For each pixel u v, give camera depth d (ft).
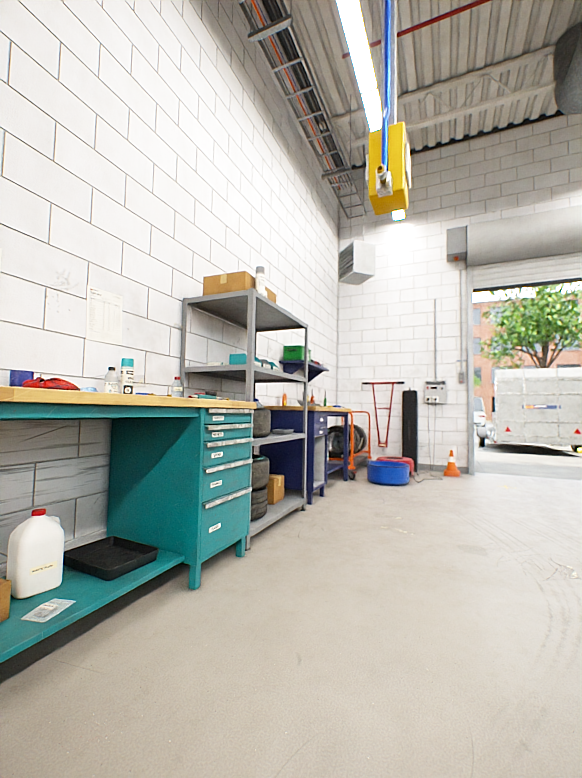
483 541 7.745
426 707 3.339
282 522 8.811
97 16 6.127
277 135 12.717
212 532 5.734
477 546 7.445
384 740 2.994
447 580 5.897
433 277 17.668
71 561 4.909
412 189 18.346
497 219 15.952
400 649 4.152
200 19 8.726
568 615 4.926
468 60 13.665
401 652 4.100
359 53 9.819
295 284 14.166
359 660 3.955
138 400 4.289
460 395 16.854
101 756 2.812
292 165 13.956
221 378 9.465
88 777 2.651
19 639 3.413
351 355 19.117
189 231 8.299
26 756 2.801
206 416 5.610
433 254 17.735
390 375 18.224
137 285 6.886
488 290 16.404
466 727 3.133
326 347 17.792
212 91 9.159
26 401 3.145
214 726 3.097
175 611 4.848
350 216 17.799
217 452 5.873
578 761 2.843
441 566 6.433
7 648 3.283
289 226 13.647
